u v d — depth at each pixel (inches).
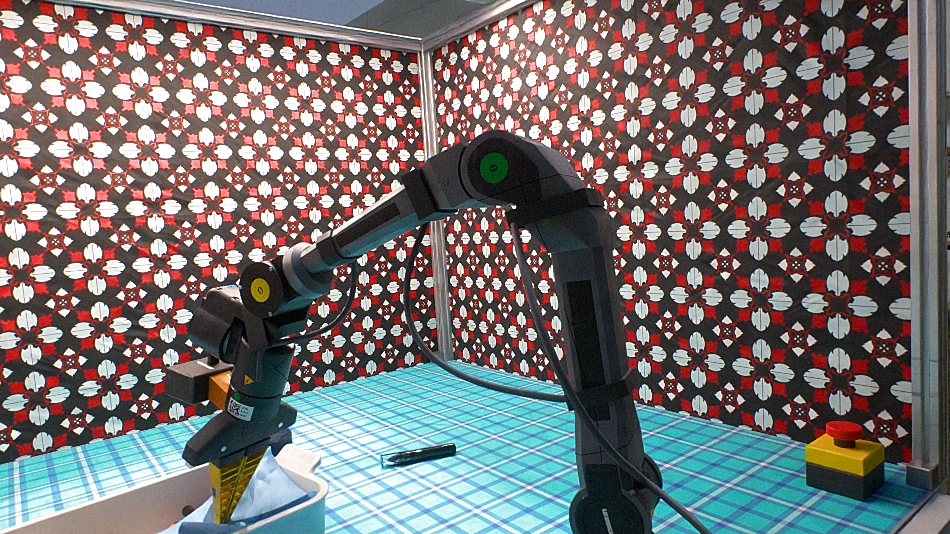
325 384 56.68
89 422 45.07
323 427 45.12
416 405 49.06
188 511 29.45
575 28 46.73
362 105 58.45
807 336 35.39
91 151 44.78
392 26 98.32
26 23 42.24
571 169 19.78
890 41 30.68
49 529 26.34
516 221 17.73
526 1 49.30
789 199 35.40
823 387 34.98
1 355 41.77
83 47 44.34
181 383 25.37
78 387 44.59
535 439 39.74
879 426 32.88
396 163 60.93
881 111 31.30
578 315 18.25
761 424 38.16
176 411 48.75
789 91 34.78
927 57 28.62
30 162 42.54
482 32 55.39
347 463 37.83
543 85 50.03
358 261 58.53
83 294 44.66
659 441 37.95
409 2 94.23
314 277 22.69
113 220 45.75
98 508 27.70
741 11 36.48
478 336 60.62
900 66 30.45
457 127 59.81
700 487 31.36
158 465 39.68
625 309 45.71
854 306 33.25
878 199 31.81
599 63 45.26
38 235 42.91
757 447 35.98
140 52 46.63
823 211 34.00
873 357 32.77
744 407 38.95
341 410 49.09
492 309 58.41
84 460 41.56
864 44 31.59
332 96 56.51
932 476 29.36
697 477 32.54
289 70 53.91
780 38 34.87
